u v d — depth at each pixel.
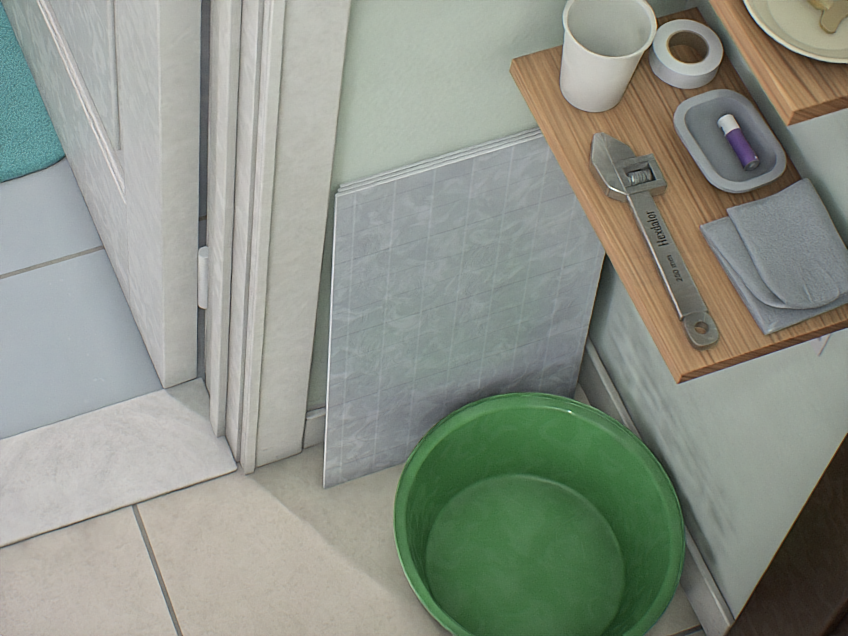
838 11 1.282
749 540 1.933
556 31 1.711
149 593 2.080
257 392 2.013
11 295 2.276
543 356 2.121
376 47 1.630
